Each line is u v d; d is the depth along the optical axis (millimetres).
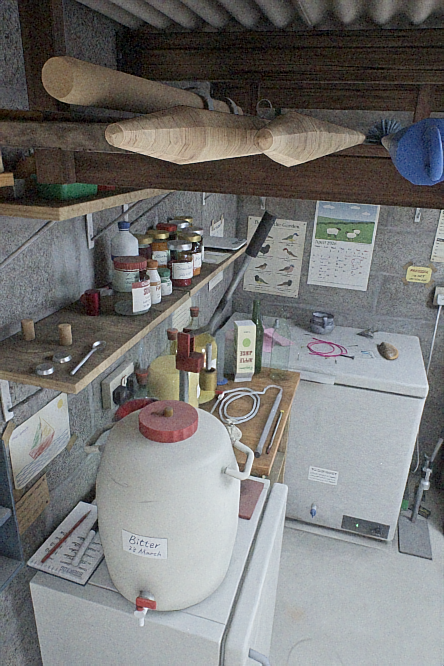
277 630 1844
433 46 1017
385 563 2152
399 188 422
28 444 1063
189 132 221
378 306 2468
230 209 2374
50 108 466
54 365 842
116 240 1185
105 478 921
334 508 2249
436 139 170
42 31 441
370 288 2446
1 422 971
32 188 773
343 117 2200
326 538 2273
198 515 885
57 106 463
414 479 2691
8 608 1087
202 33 1134
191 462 881
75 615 1032
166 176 478
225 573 1043
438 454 2668
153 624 967
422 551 2207
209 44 1138
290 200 2402
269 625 1432
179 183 477
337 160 428
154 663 1013
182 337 1154
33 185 774
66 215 692
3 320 934
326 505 2256
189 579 937
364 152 1185
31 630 1191
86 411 1294
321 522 2300
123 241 1181
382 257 2375
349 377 1984
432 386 2540
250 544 1157
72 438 1238
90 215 1163
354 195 435
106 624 1012
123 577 956
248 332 1771
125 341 948
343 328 2449
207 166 463
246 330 1767
